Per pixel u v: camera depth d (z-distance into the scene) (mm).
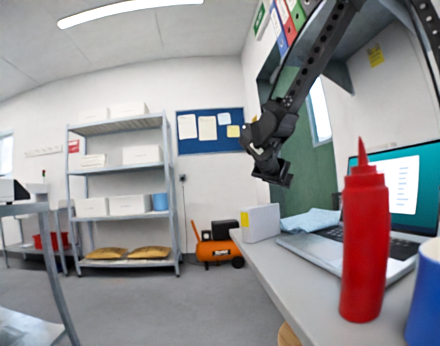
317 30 512
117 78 2399
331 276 288
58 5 1118
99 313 1217
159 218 2379
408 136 492
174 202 2366
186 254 2381
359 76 673
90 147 2338
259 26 1552
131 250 2333
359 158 186
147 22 1722
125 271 2101
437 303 80
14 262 1974
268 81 2078
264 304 1318
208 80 2496
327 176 1261
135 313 1269
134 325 1119
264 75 1989
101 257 1943
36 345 524
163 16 1677
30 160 2245
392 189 383
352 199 177
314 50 348
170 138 2392
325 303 219
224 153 2473
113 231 2323
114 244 2317
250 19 1826
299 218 662
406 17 317
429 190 280
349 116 791
